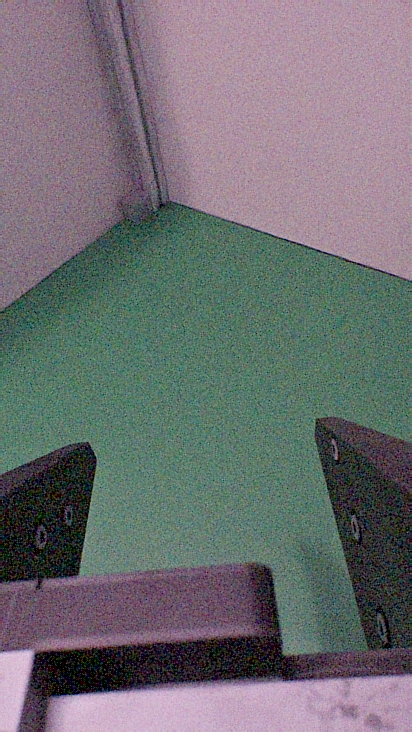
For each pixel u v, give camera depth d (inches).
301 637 11.18
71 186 20.24
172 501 13.73
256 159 18.78
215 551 12.68
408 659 2.47
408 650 2.50
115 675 2.14
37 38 16.58
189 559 12.64
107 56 18.52
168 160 21.98
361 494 3.93
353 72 14.35
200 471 14.22
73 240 21.56
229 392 15.92
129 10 17.61
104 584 1.98
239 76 16.81
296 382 15.82
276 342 17.05
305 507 13.11
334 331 17.02
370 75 14.12
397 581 3.21
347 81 14.64
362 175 16.42
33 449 15.50
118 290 20.02
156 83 19.36
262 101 16.90
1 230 18.56
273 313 17.98
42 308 19.92
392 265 18.16
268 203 19.93
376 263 18.56
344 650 10.92
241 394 15.80
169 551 12.84
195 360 17.01
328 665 2.49
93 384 16.92
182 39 17.25
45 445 15.54
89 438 15.49
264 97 16.75
